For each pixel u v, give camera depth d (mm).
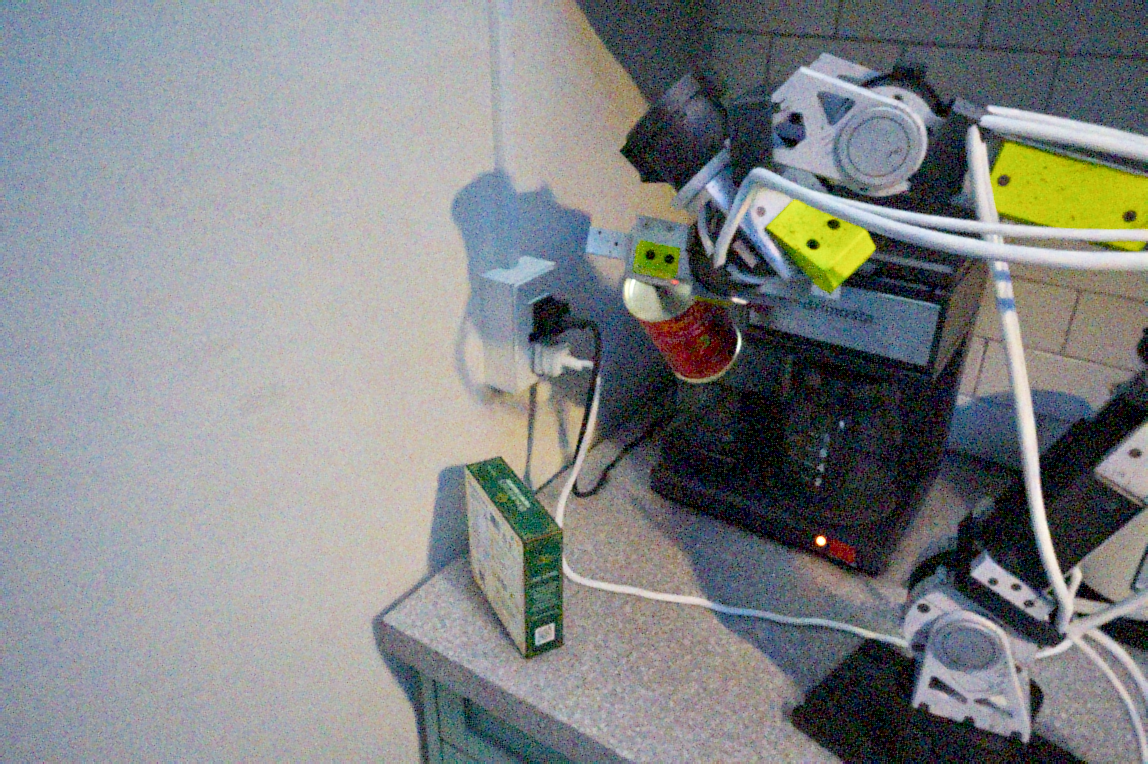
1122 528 501
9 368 476
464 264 785
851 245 492
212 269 567
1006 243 933
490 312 819
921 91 475
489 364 847
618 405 1130
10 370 477
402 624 784
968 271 751
